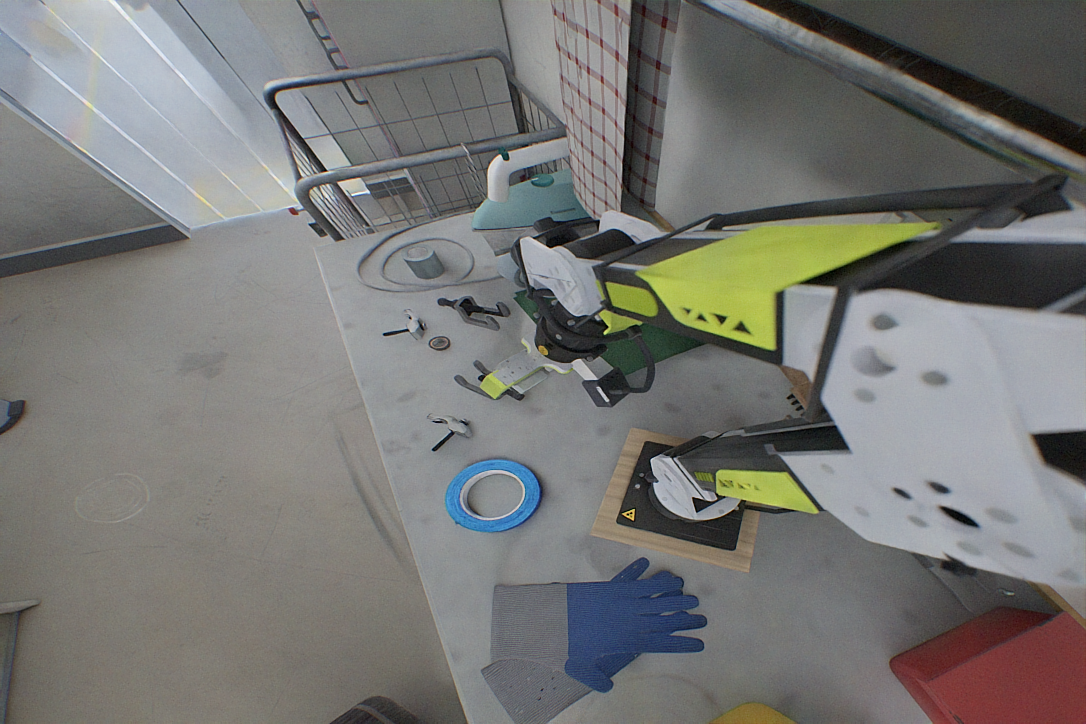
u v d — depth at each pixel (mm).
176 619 1211
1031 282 83
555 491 507
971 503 98
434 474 520
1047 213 102
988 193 108
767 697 399
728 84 489
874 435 111
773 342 120
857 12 337
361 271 711
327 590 1247
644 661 415
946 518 113
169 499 1398
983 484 92
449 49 973
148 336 1768
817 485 163
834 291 99
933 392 88
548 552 470
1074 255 88
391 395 581
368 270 712
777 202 514
